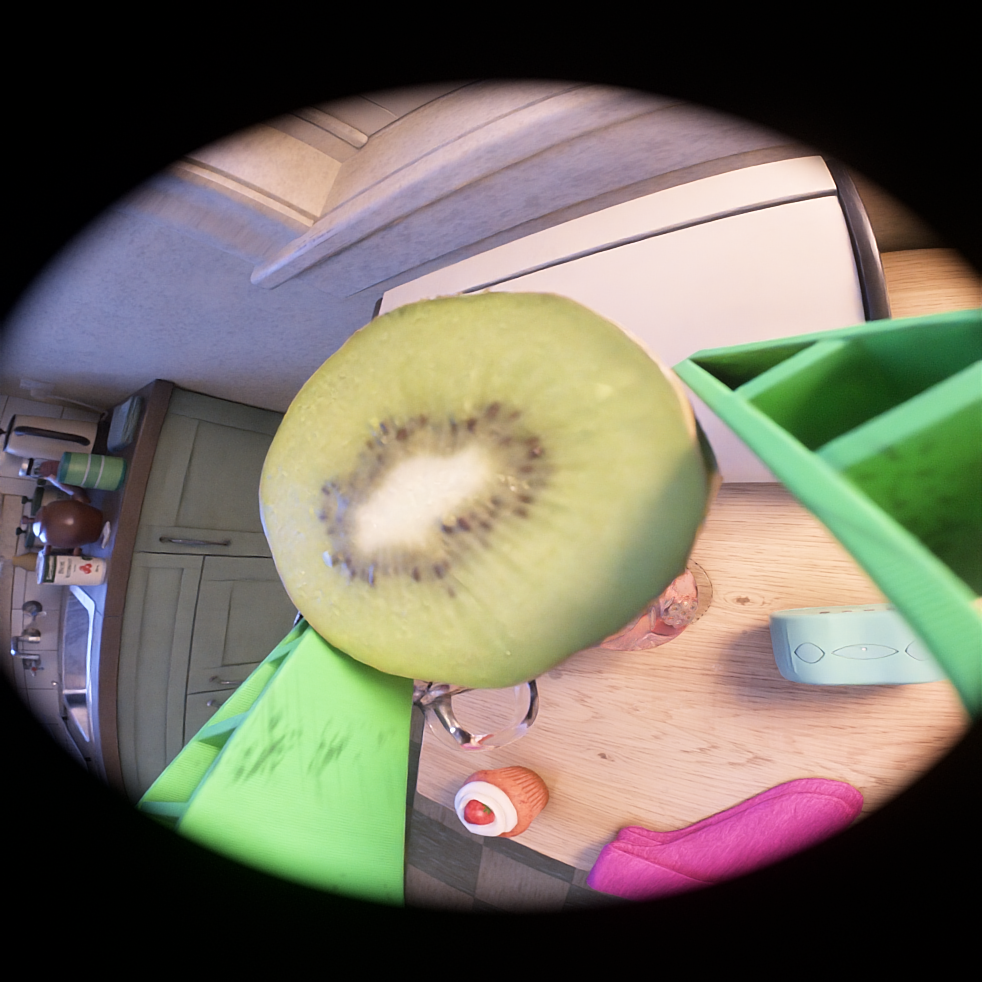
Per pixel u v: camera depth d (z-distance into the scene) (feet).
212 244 1.276
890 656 0.736
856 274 0.632
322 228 1.173
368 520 0.178
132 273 1.519
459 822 4.248
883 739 0.854
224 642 3.316
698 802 1.041
